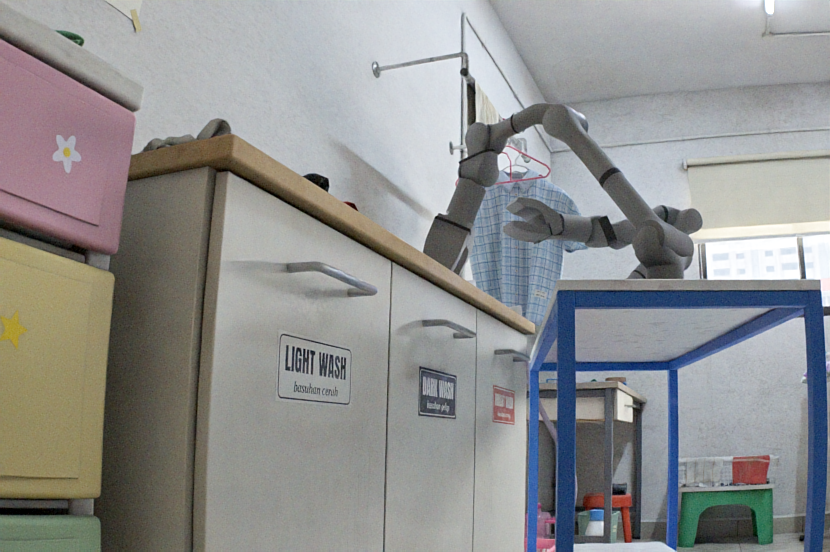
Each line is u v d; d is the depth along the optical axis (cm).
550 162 471.2
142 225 71.4
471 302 136.3
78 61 57.5
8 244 49.6
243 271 71.2
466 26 320.3
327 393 84.9
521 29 386.6
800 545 317.4
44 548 49.3
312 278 83.6
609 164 132.1
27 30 51.7
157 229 70.5
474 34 331.1
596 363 193.7
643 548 161.8
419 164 255.9
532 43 400.8
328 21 198.4
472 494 131.0
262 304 73.9
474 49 329.1
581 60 416.6
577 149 137.2
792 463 375.1
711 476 353.9
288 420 76.8
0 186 48.6
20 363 49.7
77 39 61.9
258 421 71.7
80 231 56.8
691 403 406.3
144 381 67.2
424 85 265.5
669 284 100.8
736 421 393.7
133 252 71.2
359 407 92.2
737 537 373.3
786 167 407.1
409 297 109.4
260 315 73.4
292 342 78.7
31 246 54.2
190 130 141.5
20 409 49.2
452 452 122.5
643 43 391.9
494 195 257.8
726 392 399.5
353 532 88.2
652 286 101.1
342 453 87.3
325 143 193.6
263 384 73.1
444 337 122.2
